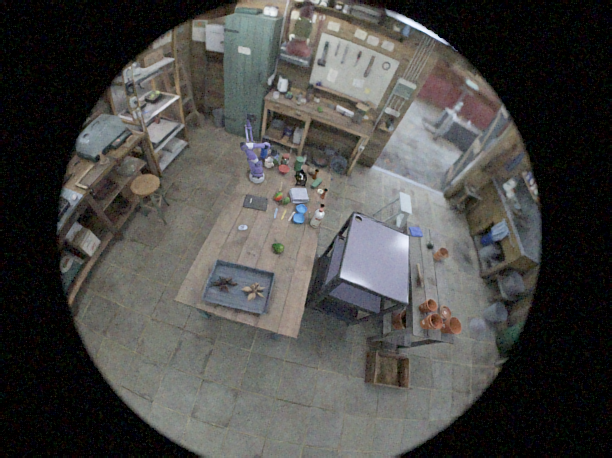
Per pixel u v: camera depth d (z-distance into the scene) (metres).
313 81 3.007
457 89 6.559
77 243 1.711
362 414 1.906
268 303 1.476
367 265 1.587
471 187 3.646
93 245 1.916
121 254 2.182
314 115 2.971
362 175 3.870
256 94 2.995
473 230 3.697
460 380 2.263
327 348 2.189
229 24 2.248
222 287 1.482
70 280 1.690
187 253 2.382
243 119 3.377
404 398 2.056
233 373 1.878
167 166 2.973
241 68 2.717
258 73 2.743
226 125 3.529
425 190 4.119
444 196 4.156
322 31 2.453
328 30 2.428
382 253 1.680
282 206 2.026
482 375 2.339
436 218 3.737
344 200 3.414
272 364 1.996
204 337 1.983
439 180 4.468
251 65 2.663
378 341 2.343
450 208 3.991
